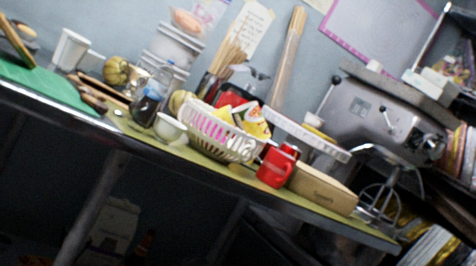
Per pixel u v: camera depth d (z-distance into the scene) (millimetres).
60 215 2319
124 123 1453
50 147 2195
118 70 1936
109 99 1650
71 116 1264
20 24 1807
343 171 2694
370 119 2502
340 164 2667
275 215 2744
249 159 1624
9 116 2071
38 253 2078
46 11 2004
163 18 2239
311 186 1879
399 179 2670
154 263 2643
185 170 1466
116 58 1939
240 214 2555
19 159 2149
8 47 1578
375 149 2505
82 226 1428
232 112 1691
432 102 2347
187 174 1473
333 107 2667
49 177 2237
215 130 1594
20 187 2190
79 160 2276
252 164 1983
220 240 2560
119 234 2202
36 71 1453
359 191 3162
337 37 2694
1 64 1300
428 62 3075
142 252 2024
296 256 2455
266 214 2746
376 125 2470
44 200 2260
